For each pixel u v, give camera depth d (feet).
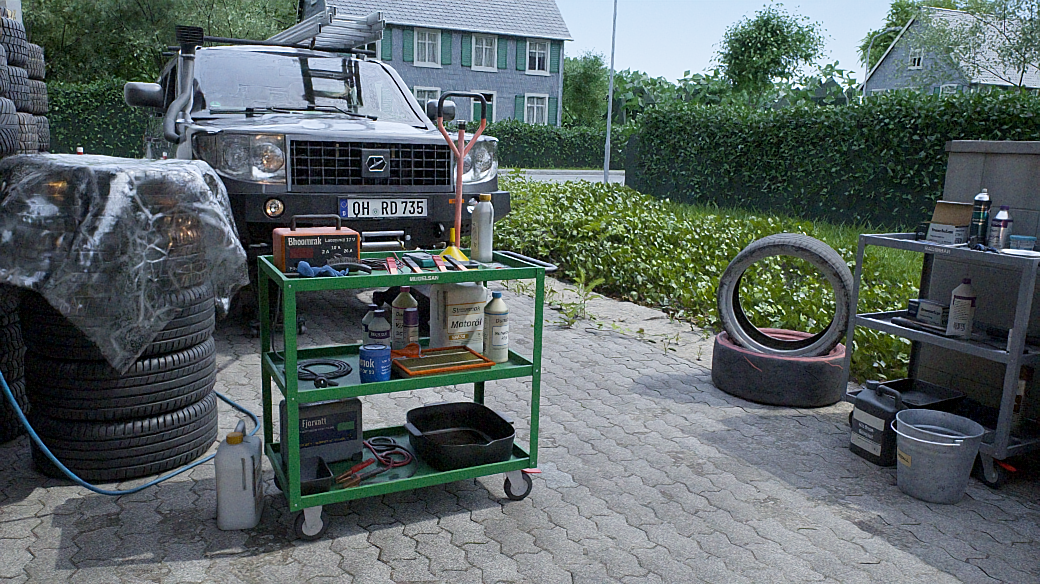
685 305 18.612
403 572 7.012
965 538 7.955
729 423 11.076
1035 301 10.084
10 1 29.223
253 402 11.328
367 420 10.755
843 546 7.714
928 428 9.293
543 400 11.830
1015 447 9.071
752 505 8.546
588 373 13.297
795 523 8.164
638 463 9.584
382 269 8.020
